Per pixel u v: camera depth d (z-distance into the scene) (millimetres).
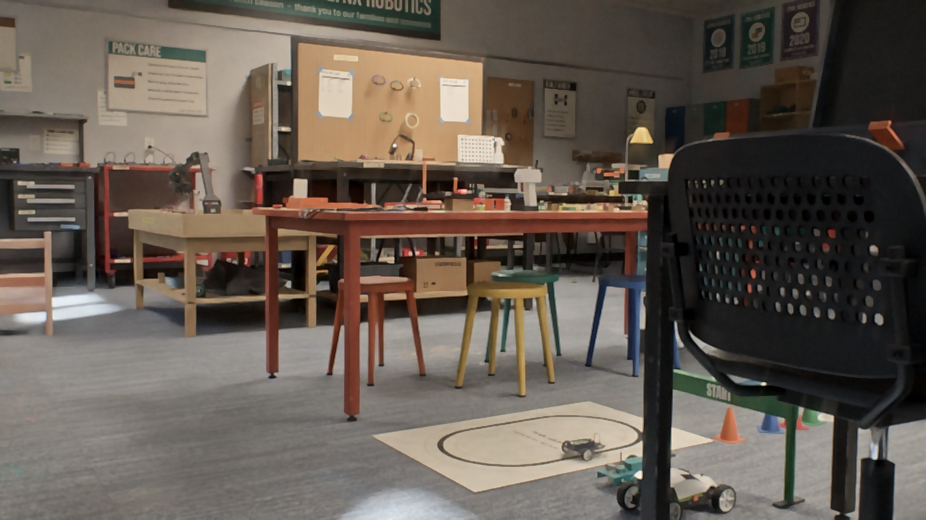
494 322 3309
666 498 1545
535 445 2410
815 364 1131
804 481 2132
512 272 3768
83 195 6065
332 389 3100
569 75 9228
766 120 9072
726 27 9770
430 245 6328
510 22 8771
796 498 1986
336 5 7717
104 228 6765
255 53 7346
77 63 6594
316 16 7618
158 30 6904
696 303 1339
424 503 1953
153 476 2123
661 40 9940
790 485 1958
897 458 2330
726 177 1203
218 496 1986
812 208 1094
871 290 1060
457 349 3940
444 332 4438
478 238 5763
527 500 1979
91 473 2141
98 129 6701
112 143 6763
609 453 2340
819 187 1079
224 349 3887
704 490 1913
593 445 2318
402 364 3577
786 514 1906
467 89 5711
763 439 2503
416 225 2751
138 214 4980
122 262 6366
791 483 1959
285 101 7515
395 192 8157
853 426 1848
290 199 3183
